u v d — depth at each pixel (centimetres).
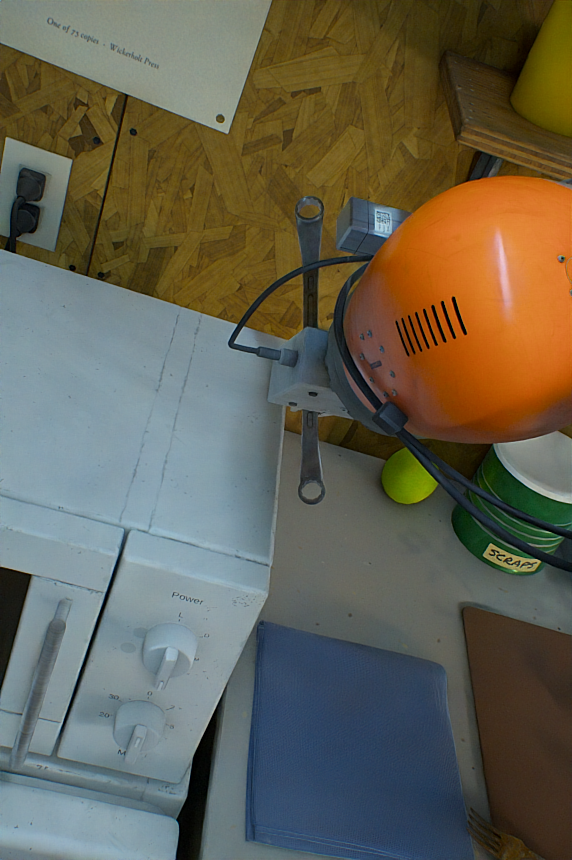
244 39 95.9
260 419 87.3
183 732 81.4
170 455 79.4
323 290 112.0
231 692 89.5
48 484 72.4
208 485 78.1
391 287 43.8
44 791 83.9
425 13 93.9
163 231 108.5
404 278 42.9
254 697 89.7
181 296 113.3
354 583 105.8
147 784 86.8
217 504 76.7
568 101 83.4
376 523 114.9
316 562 106.4
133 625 73.9
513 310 40.5
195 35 95.9
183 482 77.4
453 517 119.8
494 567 115.5
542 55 83.3
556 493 108.0
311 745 87.3
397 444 124.9
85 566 70.4
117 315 92.7
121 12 95.0
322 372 61.9
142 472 76.7
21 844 80.6
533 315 40.6
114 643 75.2
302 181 104.3
